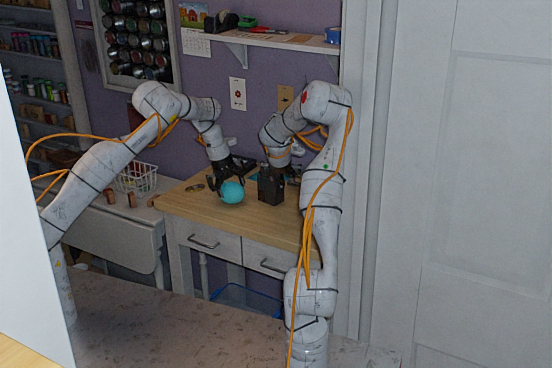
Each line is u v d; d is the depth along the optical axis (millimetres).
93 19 2288
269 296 2252
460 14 1004
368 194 1310
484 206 1136
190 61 2135
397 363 1255
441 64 1057
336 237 1060
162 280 2186
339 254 1434
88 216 2184
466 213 1162
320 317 1103
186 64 2152
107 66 2380
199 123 1634
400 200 1225
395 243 1279
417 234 1239
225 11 1867
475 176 1119
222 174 1748
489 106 1048
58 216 1239
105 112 2528
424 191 1186
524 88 1005
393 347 1414
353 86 1215
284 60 1907
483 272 1207
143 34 2191
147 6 2095
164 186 2294
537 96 1000
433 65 1066
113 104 2476
